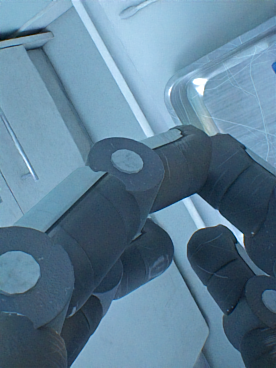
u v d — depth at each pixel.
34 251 0.065
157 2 0.265
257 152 0.261
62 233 0.069
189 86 0.266
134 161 0.087
